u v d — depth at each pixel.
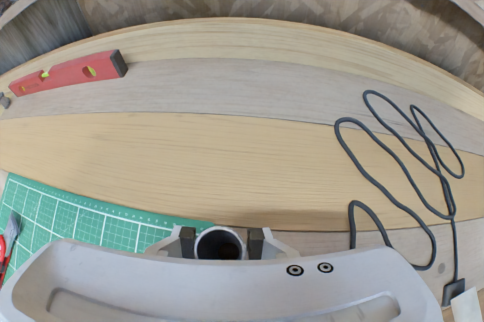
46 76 0.297
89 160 0.249
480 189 0.213
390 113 0.278
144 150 0.254
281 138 0.258
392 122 0.271
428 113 0.283
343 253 0.098
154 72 0.317
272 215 0.219
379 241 0.200
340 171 0.239
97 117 0.281
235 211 0.222
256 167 0.243
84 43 0.277
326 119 0.270
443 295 0.148
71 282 0.058
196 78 0.305
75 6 0.243
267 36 0.277
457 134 0.265
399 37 0.264
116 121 0.276
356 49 0.265
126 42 0.289
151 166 0.245
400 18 0.229
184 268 0.085
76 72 0.293
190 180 0.237
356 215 0.215
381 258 0.088
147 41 0.292
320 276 0.082
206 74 0.308
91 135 0.267
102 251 0.085
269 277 0.083
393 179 0.232
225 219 0.218
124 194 0.229
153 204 0.225
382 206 0.218
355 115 0.274
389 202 0.219
